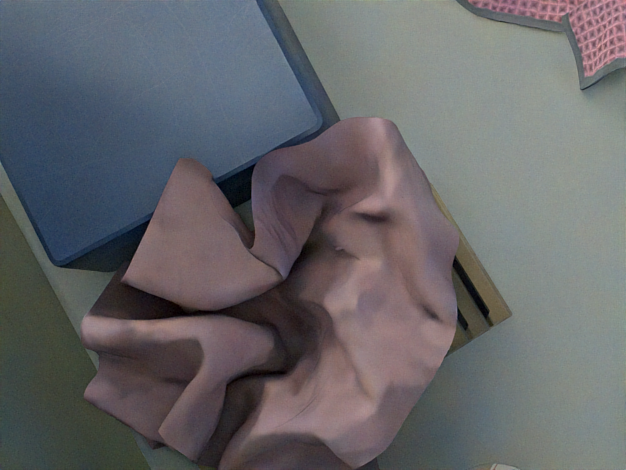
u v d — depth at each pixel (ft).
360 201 2.669
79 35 2.647
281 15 2.836
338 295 2.662
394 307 2.682
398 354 2.639
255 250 2.537
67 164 2.629
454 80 2.925
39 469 2.631
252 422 2.669
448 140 2.915
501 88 2.921
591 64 2.880
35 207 2.624
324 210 2.817
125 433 3.168
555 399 2.869
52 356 3.004
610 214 2.896
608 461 2.857
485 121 2.916
